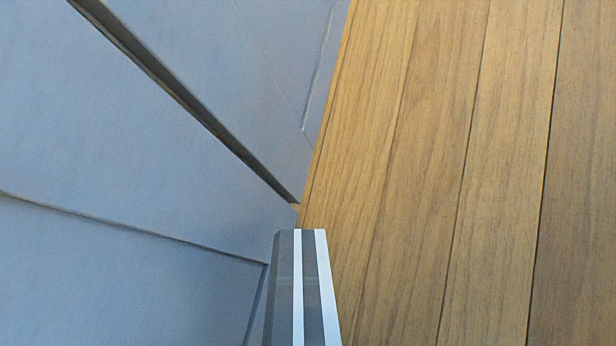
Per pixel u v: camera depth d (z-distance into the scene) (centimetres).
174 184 30.0
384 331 72.7
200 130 32.1
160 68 27.1
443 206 76.6
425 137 81.0
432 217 76.4
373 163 81.6
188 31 28.3
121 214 25.0
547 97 78.2
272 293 9.3
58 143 19.8
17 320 20.2
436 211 76.6
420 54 86.1
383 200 79.1
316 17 58.6
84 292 24.2
